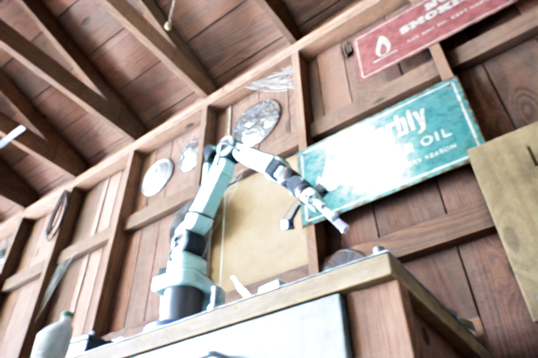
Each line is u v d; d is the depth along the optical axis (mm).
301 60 2332
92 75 2853
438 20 1830
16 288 3063
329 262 927
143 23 2408
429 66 1795
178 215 2185
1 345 2804
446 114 1564
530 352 1146
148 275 2272
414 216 1542
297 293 796
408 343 658
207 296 1182
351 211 1714
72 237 2986
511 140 1359
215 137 2567
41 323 2613
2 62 3026
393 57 1877
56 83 2593
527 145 1236
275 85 2474
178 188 2521
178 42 2636
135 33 2353
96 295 2288
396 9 2185
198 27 2642
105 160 3076
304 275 1632
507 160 1333
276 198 1988
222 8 2556
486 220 1338
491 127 1544
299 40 2388
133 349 978
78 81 2730
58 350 1318
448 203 1494
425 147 1545
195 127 2761
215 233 2114
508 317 1216
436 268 1402
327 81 2213
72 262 2811
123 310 2246
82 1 2688
